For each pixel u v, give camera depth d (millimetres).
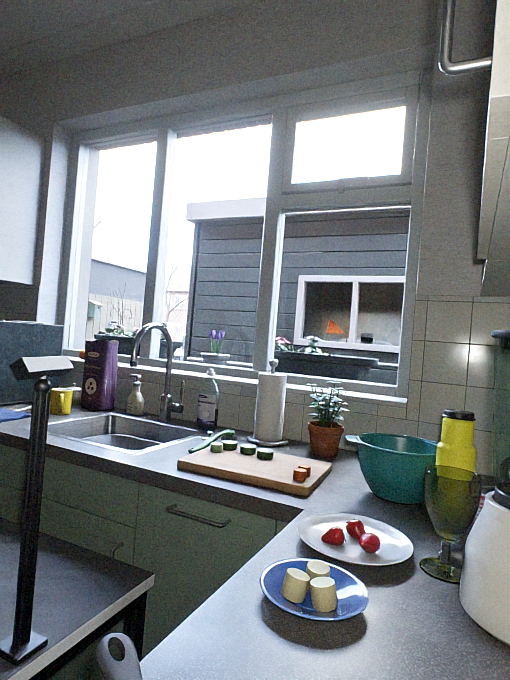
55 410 1696
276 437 1499
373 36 1540
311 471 1143
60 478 1313
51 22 1968
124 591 929
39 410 731
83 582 950
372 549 730
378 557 732
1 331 1756
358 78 1672
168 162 2087
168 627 1124
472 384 1354
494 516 577
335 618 537
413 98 1588
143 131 2140
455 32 1423
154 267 2073
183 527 1117
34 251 2243
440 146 1429
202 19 1862
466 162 1393
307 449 1471
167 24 1921
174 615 1118
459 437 876
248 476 1072
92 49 2136
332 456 1396
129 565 1033
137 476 1137
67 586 931
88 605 873
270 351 1826
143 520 1173
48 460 1339
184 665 468
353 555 733
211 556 1078
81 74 2167
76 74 2183
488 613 550
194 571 1097
